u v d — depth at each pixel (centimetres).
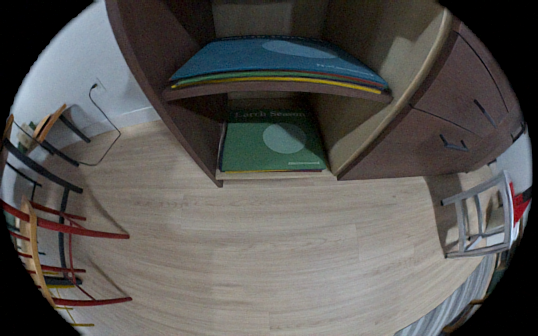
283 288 41.8
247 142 52.9
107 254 41.6
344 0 14.0
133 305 30.7
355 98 31.4
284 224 53.0
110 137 73.9
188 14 15.1
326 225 52.7
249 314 36.1
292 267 45.7
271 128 56.0
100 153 67.9
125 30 5.8
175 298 37.1
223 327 32.0
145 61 12.4
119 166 63.4
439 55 6.9
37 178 54.9
